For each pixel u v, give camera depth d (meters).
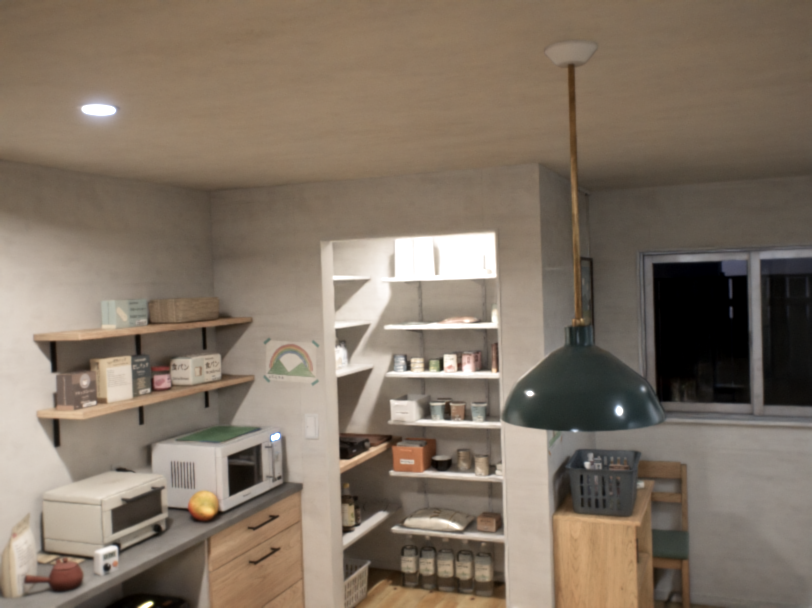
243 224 3.872
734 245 4.250
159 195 3.584
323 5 1.366
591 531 3.355
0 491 2.770
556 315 3.605
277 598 3.580
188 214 3.775
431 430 4.935
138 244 3.449
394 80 1.890
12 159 2.815
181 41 1.538
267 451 3.622
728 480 4.306
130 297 3.395
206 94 1.966
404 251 4.749
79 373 2.923
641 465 4.431
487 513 4.684
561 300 3.721
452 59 1.727
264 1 1.337
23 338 2.875
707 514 4.351
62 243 3.054
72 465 3.075
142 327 3.140
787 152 3.272
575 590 3.388
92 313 3.190
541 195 3.369
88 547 2.794
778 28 1.583
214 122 2.301
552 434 3.457
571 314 3.950
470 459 4.846
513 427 3.404
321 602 3.778
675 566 3.975
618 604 3.323
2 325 2.793
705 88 2.080
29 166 2.918
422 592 4.675
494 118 2.378
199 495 3.212
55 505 2.844
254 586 3.411
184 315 3.416
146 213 3.501
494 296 4.758
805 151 3.261
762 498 4.246
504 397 3.414
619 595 3.320
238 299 3.897
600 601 3.350
